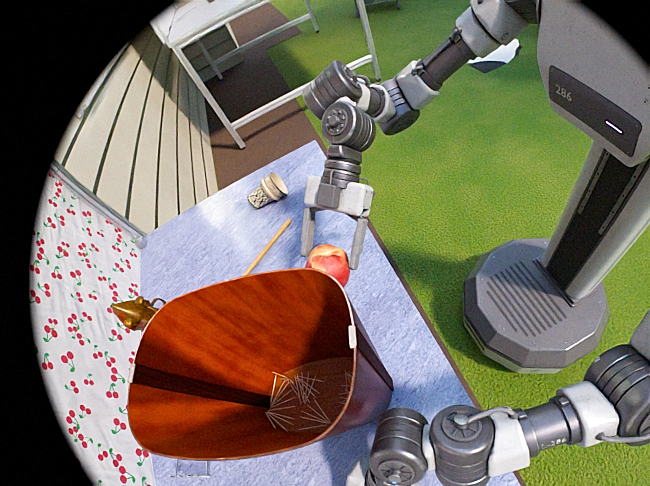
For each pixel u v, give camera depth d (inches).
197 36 62.97
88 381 22.63
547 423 12.69
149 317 26.89
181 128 78.26
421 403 22.67
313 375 24.94
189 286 33.32
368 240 30.67
